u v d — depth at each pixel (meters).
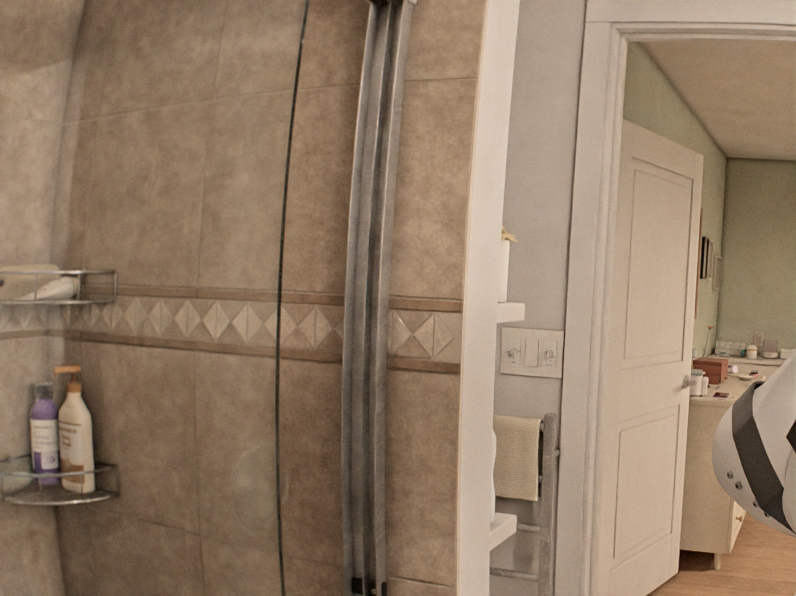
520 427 2.061
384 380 1.184
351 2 1.160
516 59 2.084
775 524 0.615
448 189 1.150
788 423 0.596
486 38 1.140
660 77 4.055
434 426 1.180
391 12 1.131
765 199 6.717
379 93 1.137
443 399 1.174
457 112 1.140
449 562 1.192
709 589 4.024
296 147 1.193
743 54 3.652
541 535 2.085
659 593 3.935
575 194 2.069
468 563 1.234
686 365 4.066
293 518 1.239
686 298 3.997
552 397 2.130
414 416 1.185
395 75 1.125
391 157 1.143
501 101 1.222
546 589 2.094
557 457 2.140
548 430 2.061
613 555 3.513
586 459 2.126
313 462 1.224
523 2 2.070
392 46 1.149
